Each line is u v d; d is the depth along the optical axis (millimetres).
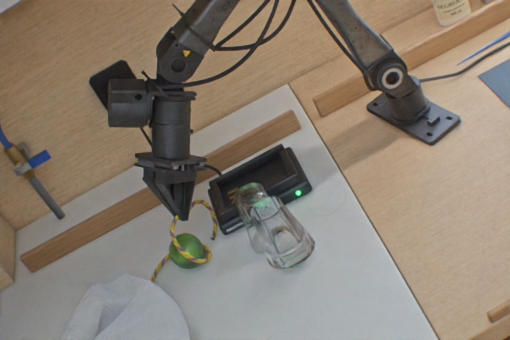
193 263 1308
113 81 1245
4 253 1558
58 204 1671
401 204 1243
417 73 1476
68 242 1513
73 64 1513
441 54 1487
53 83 1524
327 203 1320
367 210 1267
